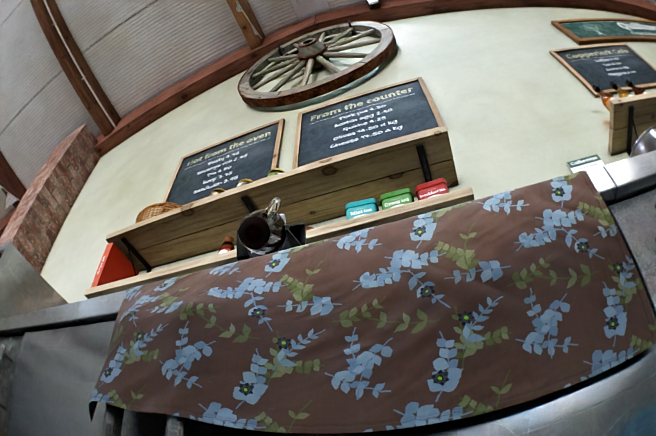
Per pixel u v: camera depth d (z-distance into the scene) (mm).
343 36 2592
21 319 615
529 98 1570
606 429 213
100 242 2047
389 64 2204
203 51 3066
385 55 2154
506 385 272
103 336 500
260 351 353
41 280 1216
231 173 1944
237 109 2498
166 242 1569
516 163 1344
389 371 315
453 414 271
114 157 2903
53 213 2417
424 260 387
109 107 3046
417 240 408
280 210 1454
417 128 1665
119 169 2664
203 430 352
